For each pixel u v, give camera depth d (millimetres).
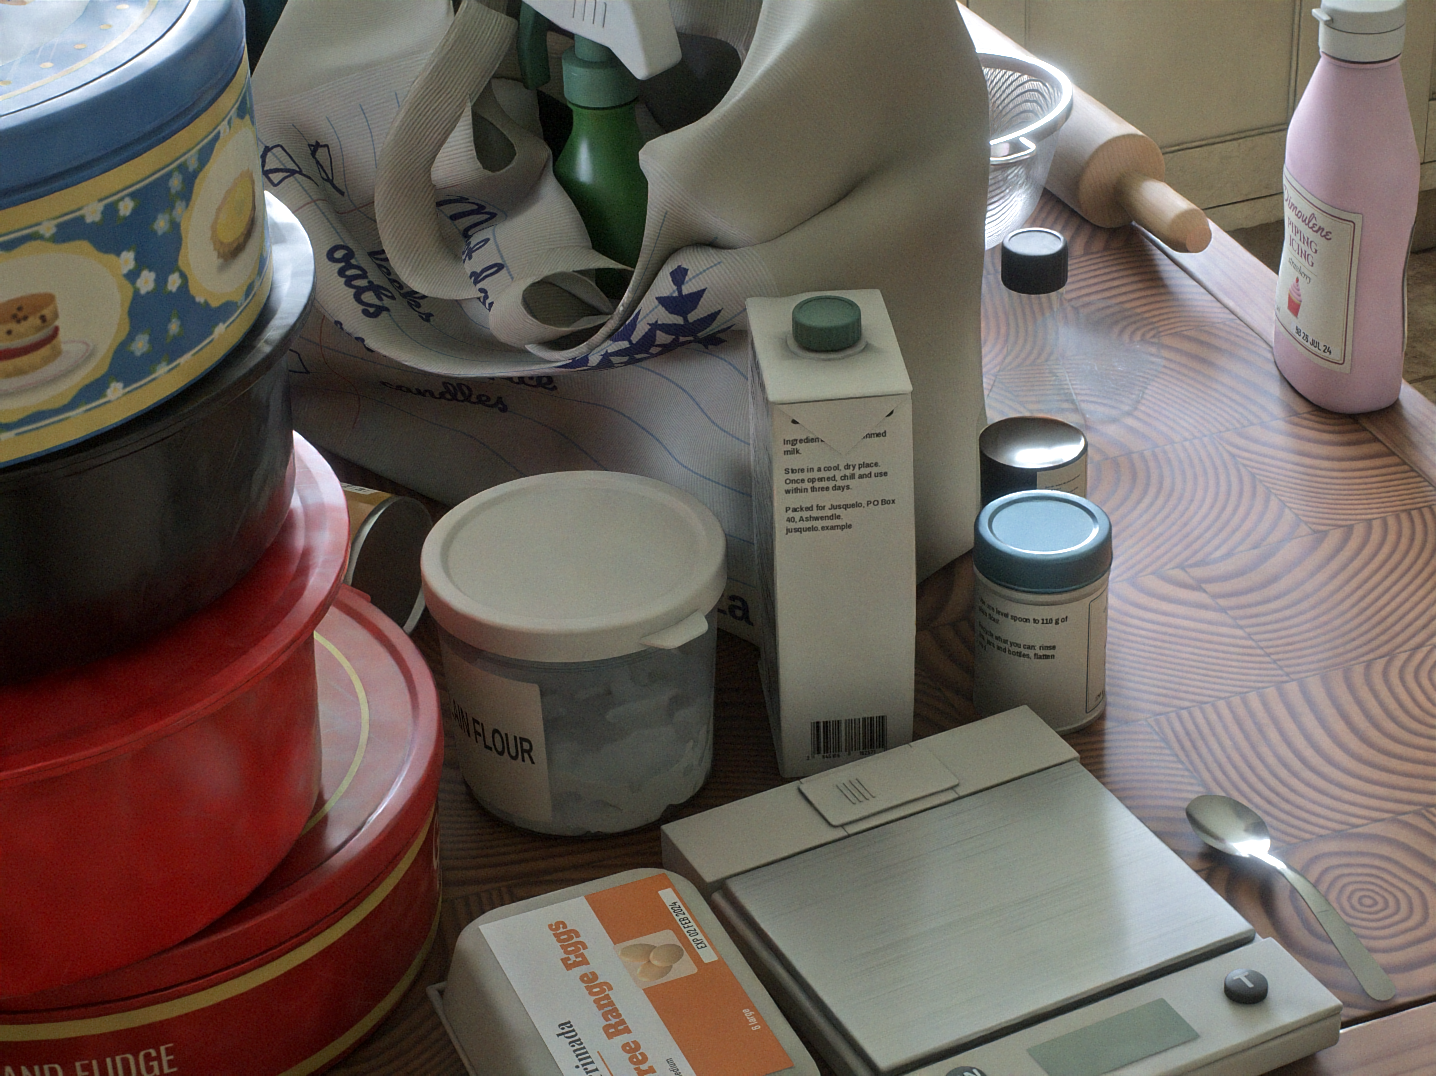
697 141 1278
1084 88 3310
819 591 1251
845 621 1259
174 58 945
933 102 1332
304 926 1102
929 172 1317
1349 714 1324
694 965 1089
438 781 1173
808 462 1220
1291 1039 1124
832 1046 1129
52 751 983
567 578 1237
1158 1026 1121
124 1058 1094
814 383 1213
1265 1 3339
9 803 1000
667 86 1440
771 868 1206
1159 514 1468
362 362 1477
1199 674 1354
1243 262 1687
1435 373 3420
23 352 935
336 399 1542
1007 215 1655
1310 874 1232
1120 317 1638
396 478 1518
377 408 1528
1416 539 1441
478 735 1255
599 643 1205
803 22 1286
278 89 1432
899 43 1298
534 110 1461
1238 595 1406
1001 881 1194
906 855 1210
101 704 1006
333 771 1162
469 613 1214
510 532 1269
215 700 1008
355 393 1530
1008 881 1194
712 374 1354
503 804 1267
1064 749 1269
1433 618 1384
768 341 1244
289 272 1059
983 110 1339
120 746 989
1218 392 1565
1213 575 1421
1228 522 1459
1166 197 1666
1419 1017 1157
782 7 1313
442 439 1501
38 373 941
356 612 1252
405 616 1400
